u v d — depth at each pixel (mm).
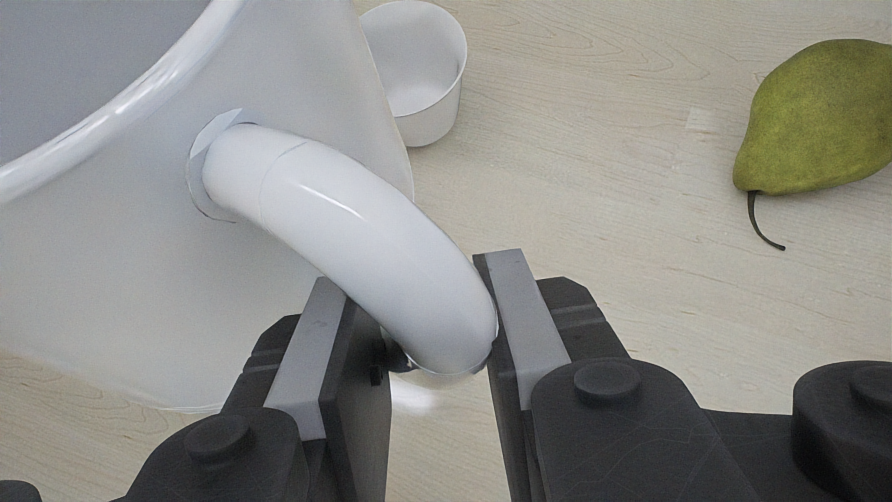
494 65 404
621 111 381
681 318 335
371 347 87
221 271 88
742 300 334
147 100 65
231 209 69
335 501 62
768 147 322
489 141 387
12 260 70
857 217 339
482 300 62
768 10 389
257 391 72
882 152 305
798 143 313
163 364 102
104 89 148
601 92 387
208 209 77
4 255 69
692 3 398
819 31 379
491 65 405
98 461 355
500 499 318
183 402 121
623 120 378
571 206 365
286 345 82
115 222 72
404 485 327
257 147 64
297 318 90
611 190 365
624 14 403
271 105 78
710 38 388
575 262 354
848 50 305
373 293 57
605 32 401
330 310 80
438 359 63
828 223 341
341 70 92
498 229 367
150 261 80
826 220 341
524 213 368
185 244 81
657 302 340
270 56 75
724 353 326
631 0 406
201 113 70
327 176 58
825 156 311
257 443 53
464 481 324
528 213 367
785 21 385
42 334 86
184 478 50
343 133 96
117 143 65
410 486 327
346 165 59
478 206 373
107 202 69
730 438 54
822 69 305
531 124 386
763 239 339
